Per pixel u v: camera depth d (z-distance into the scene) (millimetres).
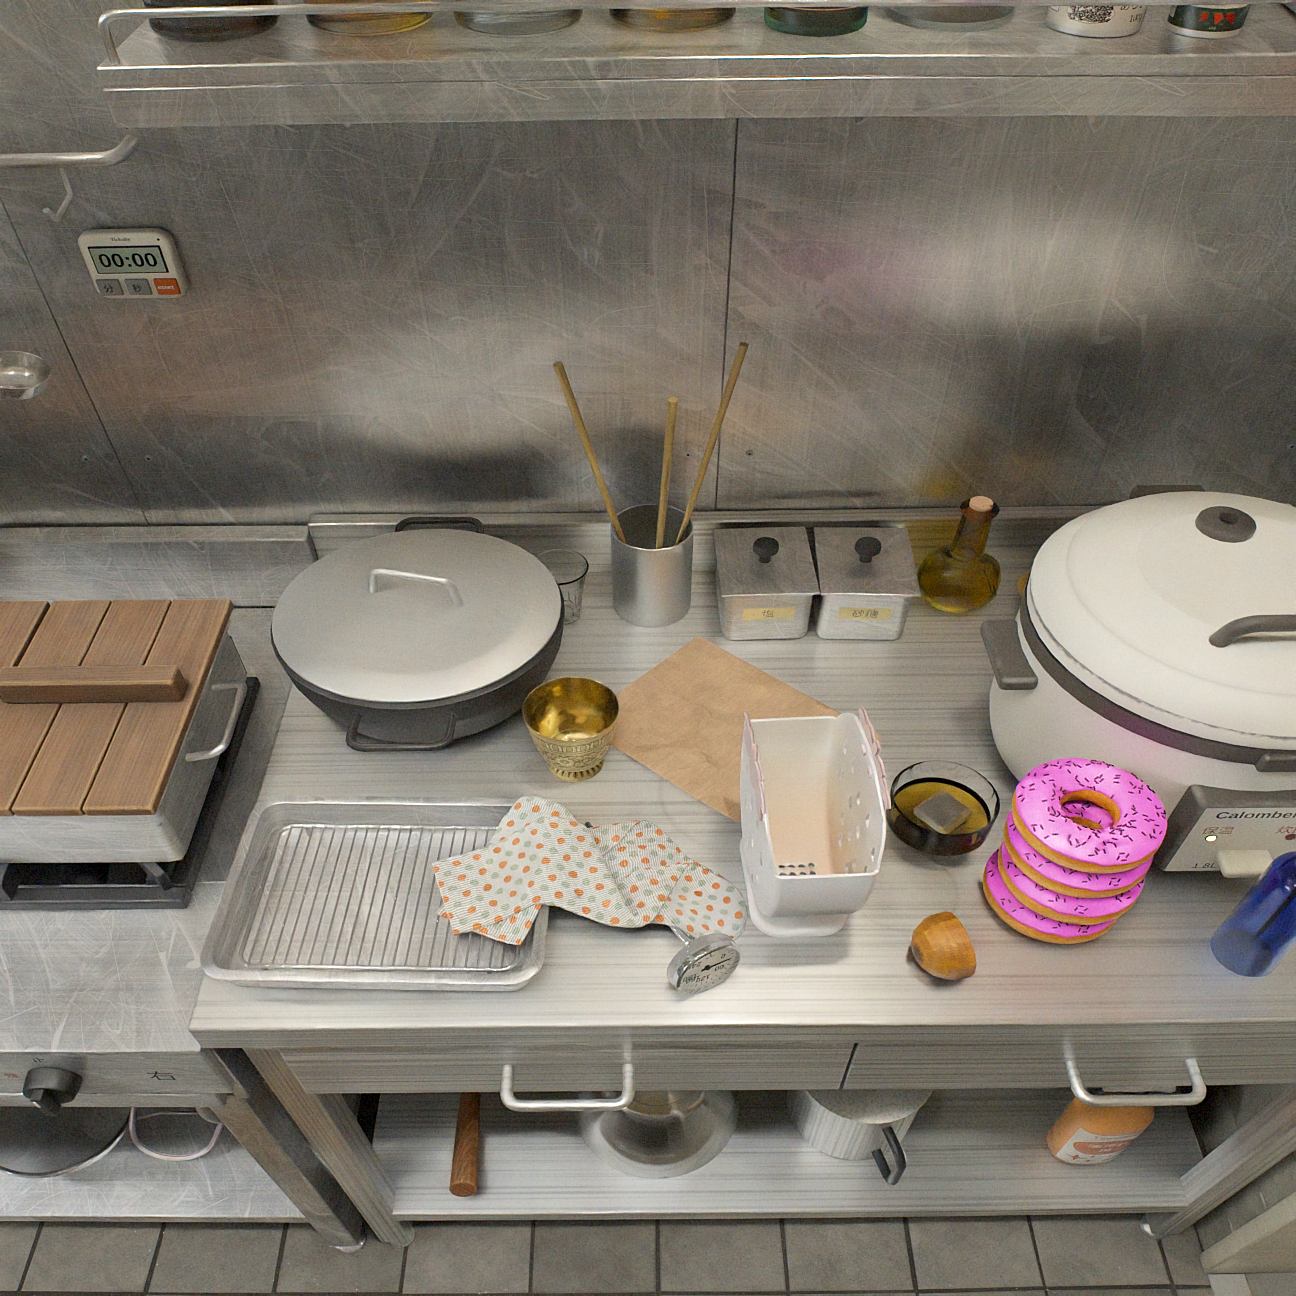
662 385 1098
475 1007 890
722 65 697
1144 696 840
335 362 1079
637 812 1023
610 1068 964
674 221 970
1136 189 948
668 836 988
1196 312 1038
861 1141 1335
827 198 955
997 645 958
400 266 1003
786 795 975
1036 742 962
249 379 1094
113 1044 919
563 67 698
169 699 984
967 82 704
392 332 1053
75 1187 1378
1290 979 896
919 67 697
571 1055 942
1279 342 1062
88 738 960
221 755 1117
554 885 918
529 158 929
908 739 1082
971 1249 1469
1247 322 1045
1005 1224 1490
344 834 984
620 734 1088
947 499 1210
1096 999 887
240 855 950
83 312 1038
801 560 1159
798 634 1176
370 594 1056
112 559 1237
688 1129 1334
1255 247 988
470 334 1055
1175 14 713
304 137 916
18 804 911
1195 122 904
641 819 1018
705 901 947
